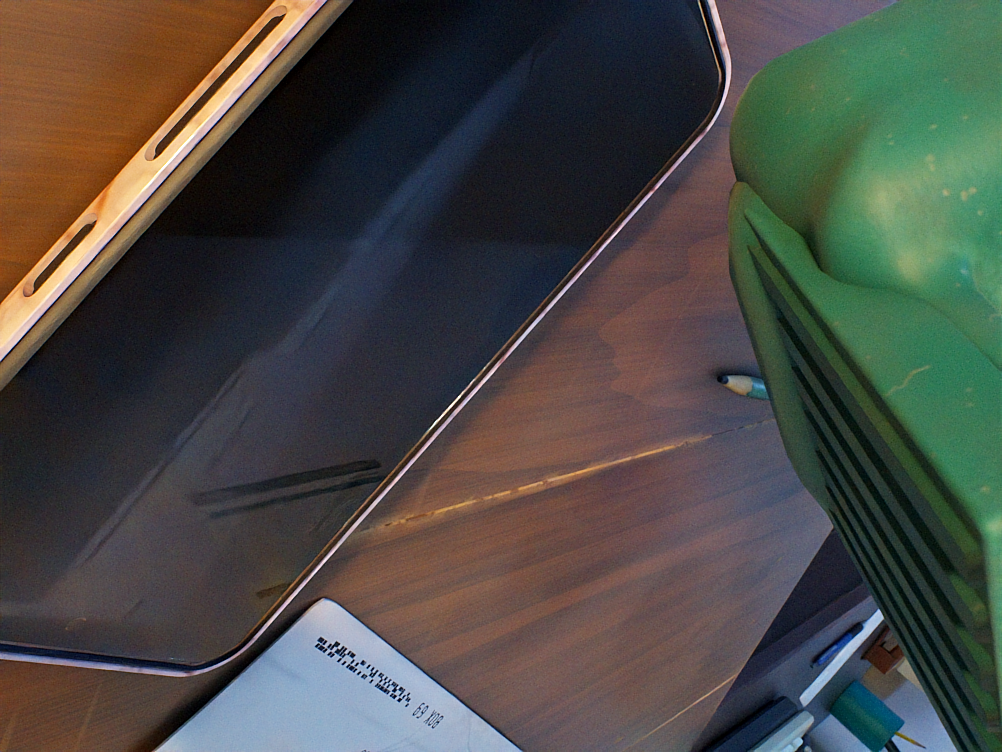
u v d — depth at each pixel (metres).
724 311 0.238
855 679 1.436
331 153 0.112
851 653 1.157
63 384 0.105
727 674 0.524
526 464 0.214
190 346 0.114
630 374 0.223
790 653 0.877
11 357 0.099
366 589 0.198
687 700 0.492
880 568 0.060
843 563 1.129
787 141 0.054
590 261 0.164
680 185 0.188
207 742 0.183
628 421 0.237
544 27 0.123
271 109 0.102
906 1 0.055
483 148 0.129
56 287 0.098
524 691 0.306
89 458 0.114
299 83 0.103
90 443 0.112
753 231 0.059
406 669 0.231
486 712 0.293
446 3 0.110
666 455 0.269
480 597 0.239
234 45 0.103
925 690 0.063
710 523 0.336
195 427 0.123
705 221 0.204
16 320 0.098
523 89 0.127
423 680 0.242
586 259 0.162
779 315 0.060
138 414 0.115
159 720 0.174
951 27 0.050
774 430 0.323
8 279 0.104
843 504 0.065
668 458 0.271
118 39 0.097
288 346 0.126
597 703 0.375
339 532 0.160
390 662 0.222
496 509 0.217
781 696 0.959
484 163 0.131
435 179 0.126
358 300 0.130
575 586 0.281
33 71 0.093
